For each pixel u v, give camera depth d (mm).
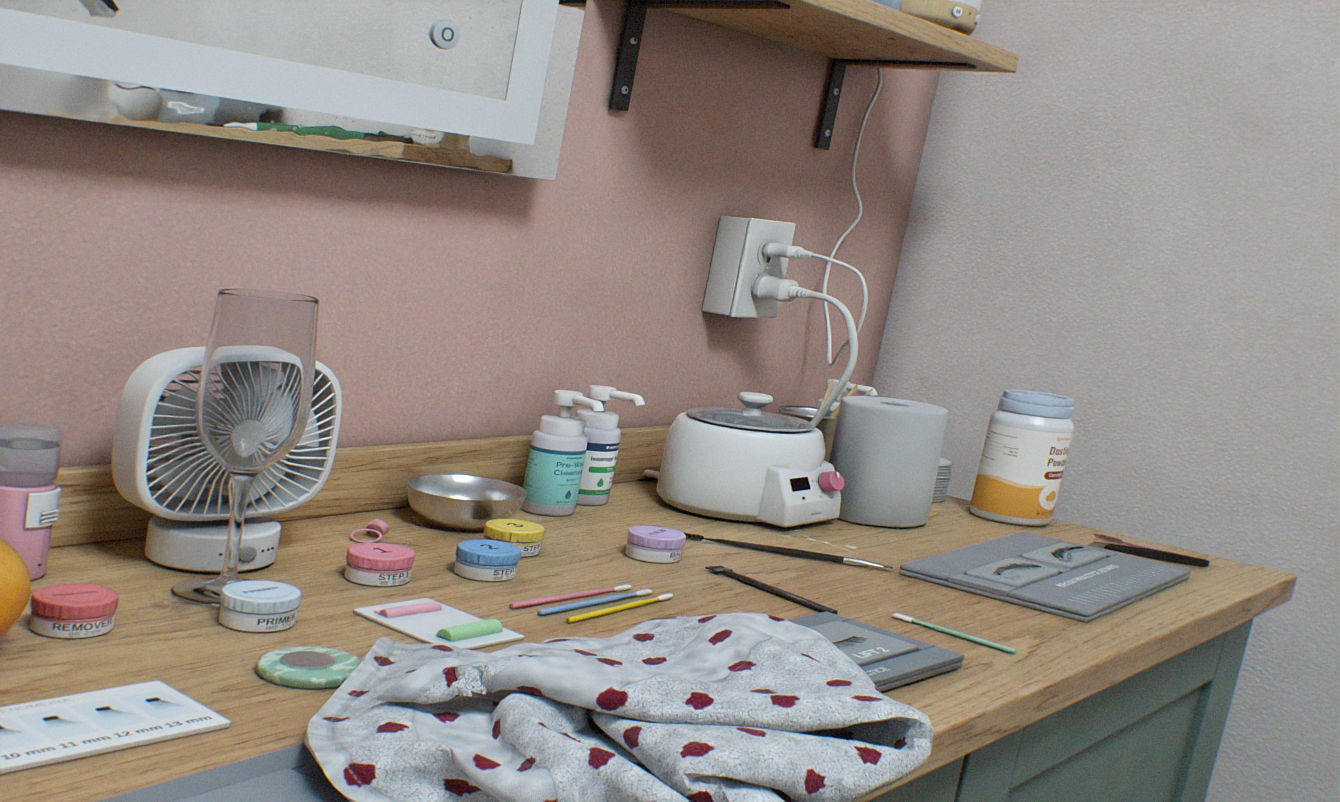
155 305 903
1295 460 1347
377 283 1035
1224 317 1384
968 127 1539
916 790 781
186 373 864
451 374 1113
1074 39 1468
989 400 1529
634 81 1189
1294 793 1353
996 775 865
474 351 1126
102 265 869
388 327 1053
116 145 857
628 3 1161
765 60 1317
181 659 706
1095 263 1458
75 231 851
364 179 1003
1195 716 1193
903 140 1535
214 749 602
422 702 621
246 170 929
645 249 1254
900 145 1533
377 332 1046
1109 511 1454
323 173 975
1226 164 1380
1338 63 1320
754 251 1314
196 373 868
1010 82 1510
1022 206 1504
